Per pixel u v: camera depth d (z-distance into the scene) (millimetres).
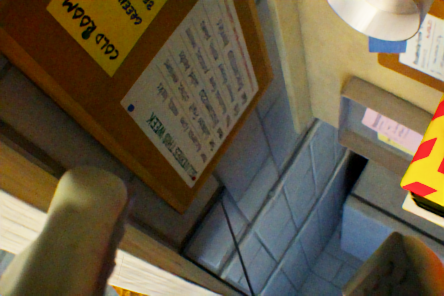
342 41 835
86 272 64
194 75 643
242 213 1180
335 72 949
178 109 649
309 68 1002
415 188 371
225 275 1221
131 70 526
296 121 1138
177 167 725
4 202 145
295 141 1270
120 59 500
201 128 732
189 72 629
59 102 455
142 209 735
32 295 58
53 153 507
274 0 736
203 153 779
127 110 553
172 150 688
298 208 1699
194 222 945
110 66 492
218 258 1177
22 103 437
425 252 88
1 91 408
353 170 2451
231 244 1221
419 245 89
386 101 878
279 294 2318
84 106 488
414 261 85
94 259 67
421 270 83
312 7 798
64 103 461
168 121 642
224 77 719
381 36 519
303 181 1568
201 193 898
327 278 2869
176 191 761
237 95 786
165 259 390
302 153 1298
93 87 486
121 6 462
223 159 908
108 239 73
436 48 675
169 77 595
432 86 771
